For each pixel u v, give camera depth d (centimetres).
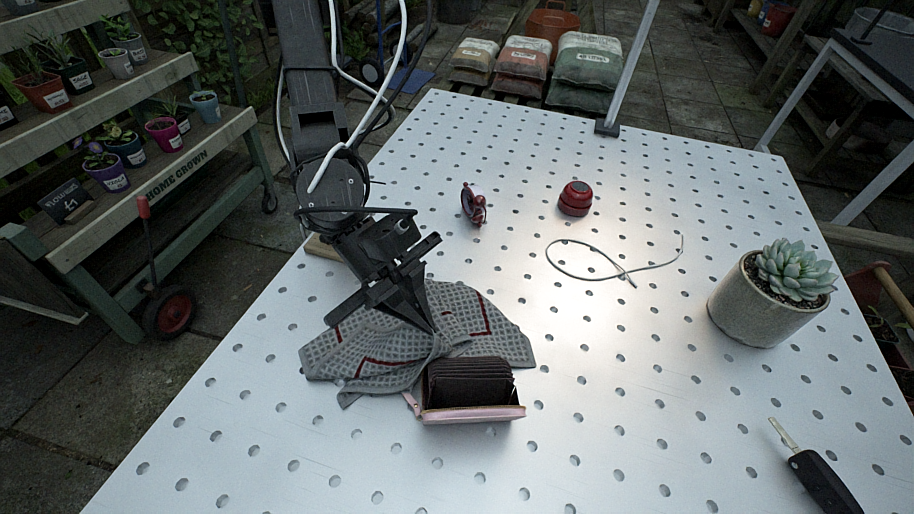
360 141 41.9
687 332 58.8
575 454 46.1
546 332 57.4
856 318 62.5
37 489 109.5
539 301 61.2
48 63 121.2
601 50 251.6
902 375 90.6
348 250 43.2
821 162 234.6
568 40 261.1
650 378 53.3
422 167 83.9
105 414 124.0
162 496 40.9
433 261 65.6
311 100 44.0
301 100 43.8
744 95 320.0
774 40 347.3
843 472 46.5
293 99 43.7
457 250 67.7
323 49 45.5
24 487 109.6
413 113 99.8
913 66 152.8
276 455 44.2
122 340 141.6
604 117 255.3
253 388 49.2
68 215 110.6
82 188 113.7
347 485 42.6
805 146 268.1
